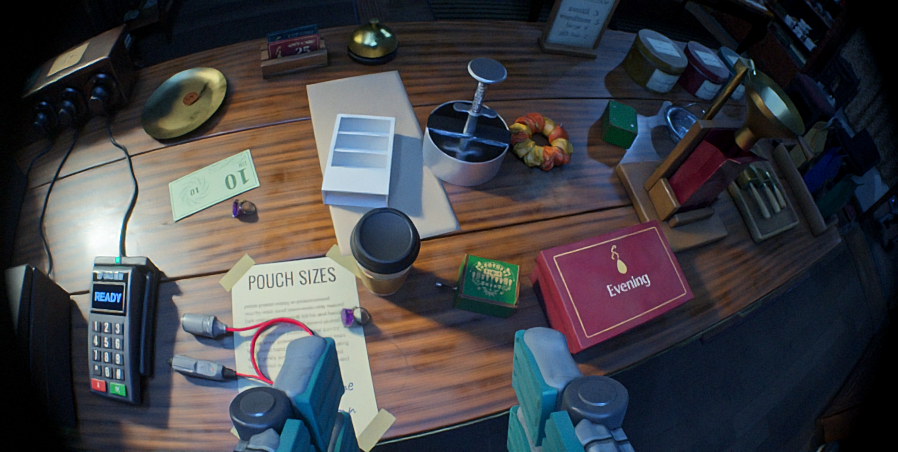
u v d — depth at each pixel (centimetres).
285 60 58.5
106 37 43.8
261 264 45.6
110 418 31.0
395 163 55.7
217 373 36.6
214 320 39.1
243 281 44.0
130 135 50.4
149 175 47.9
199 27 197.5
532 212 55.6
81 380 31.7
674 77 72.0
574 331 41.7
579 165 61.4
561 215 56.4
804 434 132.9
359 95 60.8
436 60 67.8
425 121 60.3
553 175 59.5
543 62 72.9
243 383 38.4
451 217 53.0
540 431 8.8
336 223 49.9
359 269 40.1
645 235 49.4
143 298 38.1
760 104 36.4
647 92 75.5
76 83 42.4
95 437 28.8
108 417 31.0
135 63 166.1
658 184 56.1
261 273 45.0
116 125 50.8
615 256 47.0
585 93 70.6
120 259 37.4
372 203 51.9
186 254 43.9
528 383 9.5
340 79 62.0
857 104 214.9
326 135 56.1
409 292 47.3
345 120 55.1
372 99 60.8
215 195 48.4
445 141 52.6
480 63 45.3
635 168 61.1
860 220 236.8
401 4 228.6
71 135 47.9
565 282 44.2
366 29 61.6
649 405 135.6
